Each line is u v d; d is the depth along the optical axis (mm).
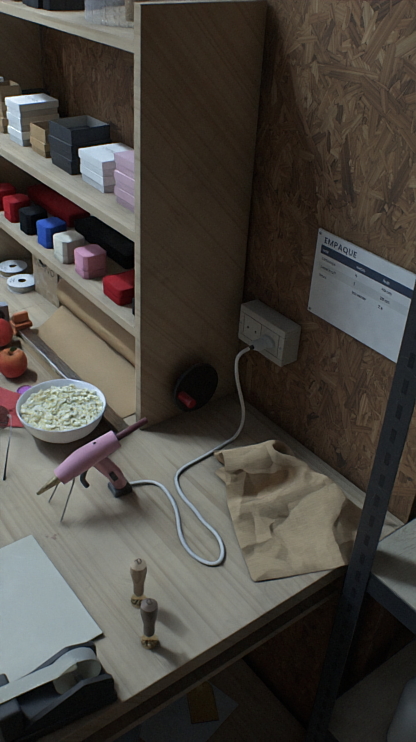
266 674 1748
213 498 1207
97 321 1503
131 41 997
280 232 1216
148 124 1044
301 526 1143
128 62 1426
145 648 956
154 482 1223
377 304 1081
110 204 1248
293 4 1038
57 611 992
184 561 1089
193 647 963
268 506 1163
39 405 1320
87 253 1446
